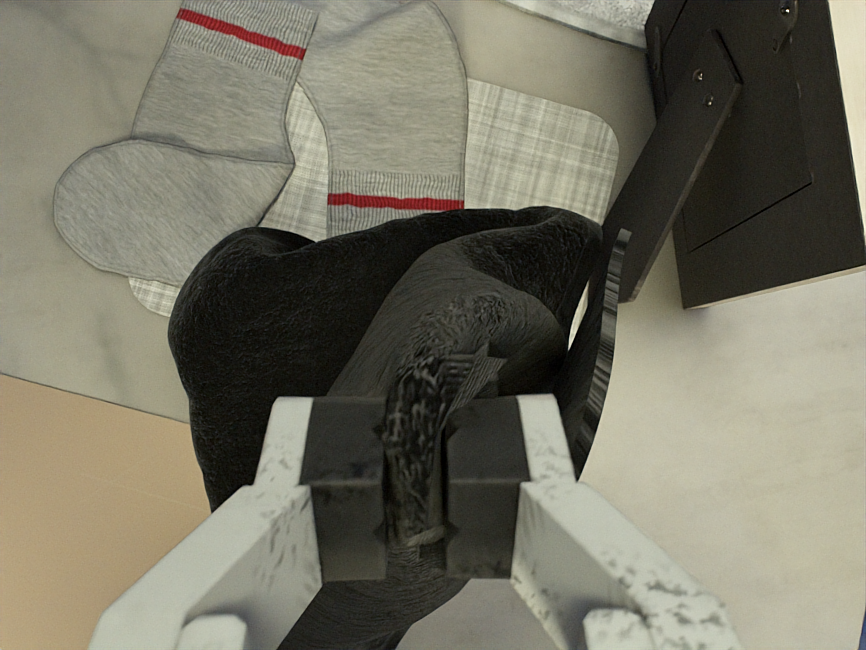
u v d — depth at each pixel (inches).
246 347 14.21
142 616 2.69
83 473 14.74
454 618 14.85
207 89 15.49
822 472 15.54
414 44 15.45
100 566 14.58
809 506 15.45
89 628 14.45
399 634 13.64
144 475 14.80
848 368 15.80
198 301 13.97
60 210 15.20
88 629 14.44
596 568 2.95
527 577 3.52
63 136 15.45
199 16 15.69
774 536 15.35
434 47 15.64
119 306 15.14
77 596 14.50
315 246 14.37
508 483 3.33
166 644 2.61
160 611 2.71
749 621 15.14
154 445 14.87
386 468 3.96
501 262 13.85
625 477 15.32
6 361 14.92
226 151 15.40
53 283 15.12
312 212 15.47
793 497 15.45
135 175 15.25
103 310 15.12
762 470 15.48
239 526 3.07
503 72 16.09
